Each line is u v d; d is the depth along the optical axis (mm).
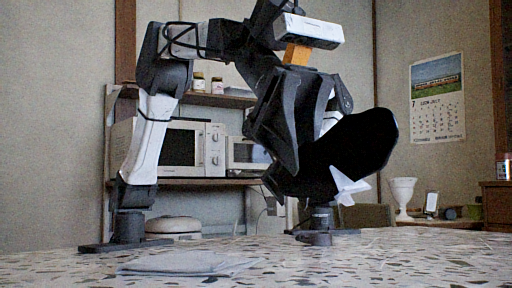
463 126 3144
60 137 2550
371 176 3679
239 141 2615
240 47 713
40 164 2492
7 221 2399
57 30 2590
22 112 2470
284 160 606
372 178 3683
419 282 626
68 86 2592
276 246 1027
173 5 2946
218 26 721
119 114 2701
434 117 3323
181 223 2394
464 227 2577
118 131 2482
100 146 2650
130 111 2734
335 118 1374
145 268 686
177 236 2374
